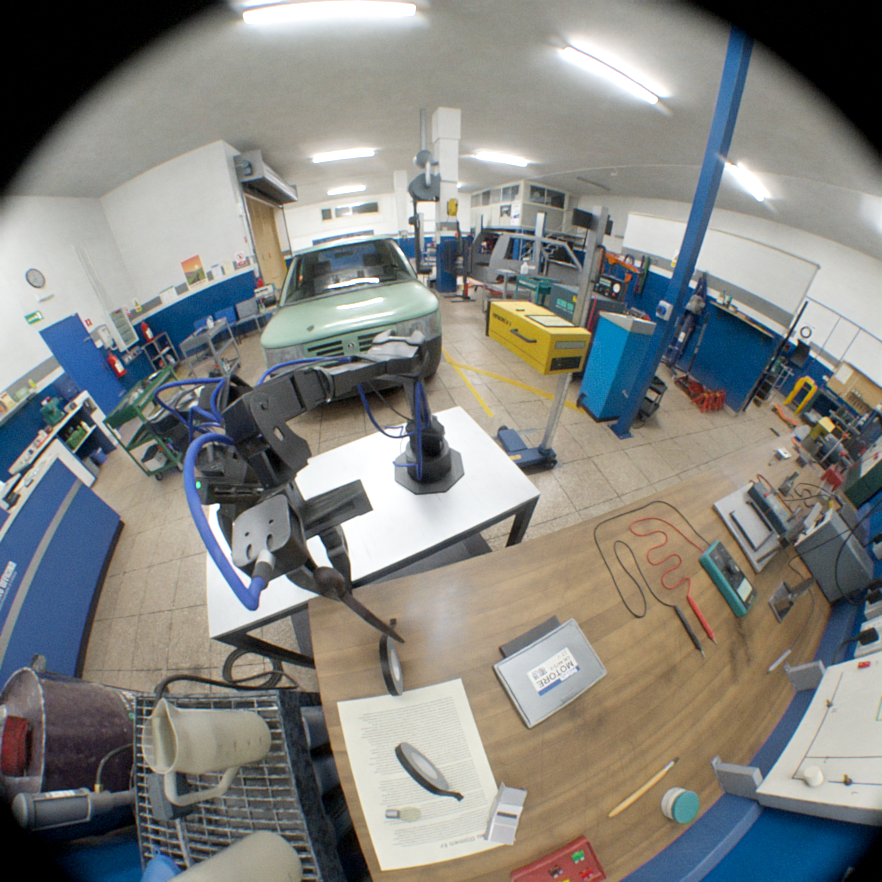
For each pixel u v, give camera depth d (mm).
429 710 355
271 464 207
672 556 514
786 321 1513
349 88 1255
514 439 1979
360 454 873
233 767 300
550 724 335
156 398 232
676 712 311
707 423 2515
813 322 2462
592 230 798
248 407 179
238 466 282
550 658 384
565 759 294
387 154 3981
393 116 2177
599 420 2274
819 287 1977
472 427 958
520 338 1178
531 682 362
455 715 350
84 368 1731
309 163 3554
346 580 272
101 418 2010
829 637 280
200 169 1617
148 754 232
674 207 4247
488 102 1814
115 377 2402
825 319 2163
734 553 505
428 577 501
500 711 354
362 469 832
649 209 5015
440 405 2380
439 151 2704
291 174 3920
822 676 204
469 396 2478
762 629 370
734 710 282
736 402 2613
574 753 299
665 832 176
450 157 2825
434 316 1931
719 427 2496
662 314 1320
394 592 481
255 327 4443
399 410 2336
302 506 232
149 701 310
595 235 802
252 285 3757
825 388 2615
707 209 706
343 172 4840
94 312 1677
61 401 1405
